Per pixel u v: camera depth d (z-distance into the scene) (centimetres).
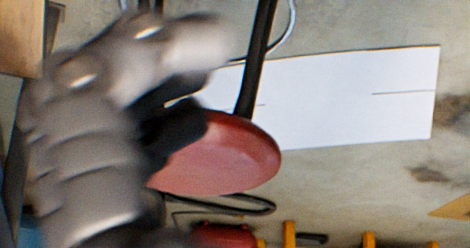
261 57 110.0
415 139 213.8
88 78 7.6
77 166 6.8
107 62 8.0
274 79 161.4
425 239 386.9
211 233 305.2
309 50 148.0
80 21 123.9
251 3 125.4
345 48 148.2
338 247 397.7
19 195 102.8
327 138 207.3
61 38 129.6
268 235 352.2
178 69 9.8
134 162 7.5
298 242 363.3
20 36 94.2
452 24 138.6
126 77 8.3
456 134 210.5
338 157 228.4
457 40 146.2
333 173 247.0
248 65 84.6
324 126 196.6
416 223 342.0
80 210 6.6
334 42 144.9
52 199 8.4
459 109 189.1
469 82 170.1
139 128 14.0
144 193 7.3
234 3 124.8
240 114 83.8
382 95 175.6
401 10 132.0
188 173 87.6
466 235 381.2
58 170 6.8
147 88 9.3
